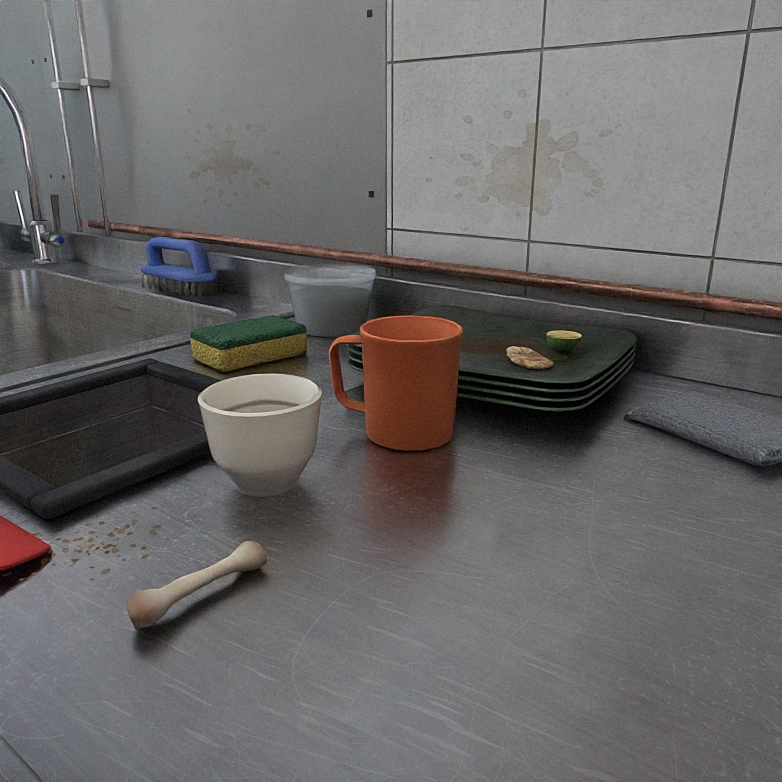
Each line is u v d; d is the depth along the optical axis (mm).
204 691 297
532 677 305
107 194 1292
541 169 756
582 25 690
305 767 261
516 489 472
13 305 1328
